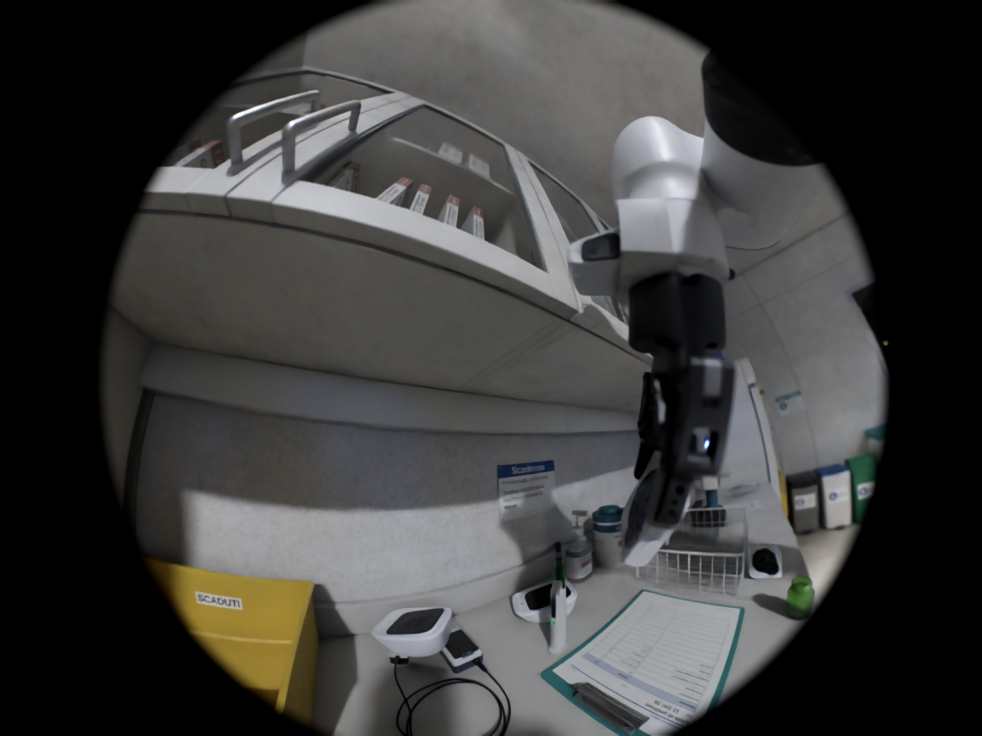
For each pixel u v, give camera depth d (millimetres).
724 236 114
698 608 195
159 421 152
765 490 525
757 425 701
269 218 93
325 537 287
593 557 541
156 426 146
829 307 773
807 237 844
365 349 288
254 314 177
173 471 152
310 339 246
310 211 101
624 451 899
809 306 976
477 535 444
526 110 747
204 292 121
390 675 149
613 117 712
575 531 482
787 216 57
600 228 585
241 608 127
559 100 674
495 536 465
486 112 760
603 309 289
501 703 118
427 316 232
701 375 77
